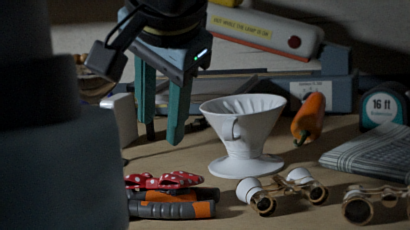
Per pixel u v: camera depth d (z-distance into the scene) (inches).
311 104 37.15
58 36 56.37
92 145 6.62
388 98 35.91
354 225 25.85
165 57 21.45
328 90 41.31
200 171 34.33
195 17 20.04
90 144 6.57
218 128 32.29
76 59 34.54
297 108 42.57
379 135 33.66
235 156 33.27
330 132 38.58
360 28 46.78
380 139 33.18
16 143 5.28
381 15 45.89
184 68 21.21
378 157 30.67
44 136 5.58
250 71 45.21
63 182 5.85
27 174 5.30
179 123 24.66
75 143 6.20
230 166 33.36
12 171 5.21
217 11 42.24
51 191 5.59
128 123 40.41
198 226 27.44
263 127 31.84
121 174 7.56
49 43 6.47
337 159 31.47
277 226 26.56
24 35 5.97
